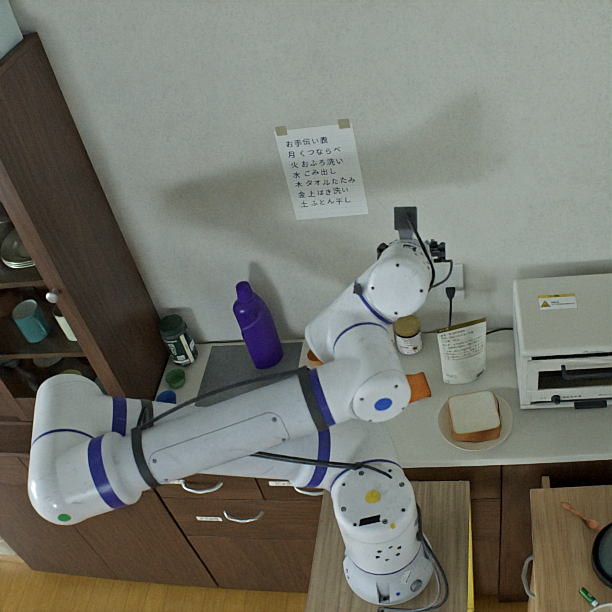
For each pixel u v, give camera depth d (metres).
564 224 1.659
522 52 1.387
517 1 1.315
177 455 1.139
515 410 1.699
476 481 1.704
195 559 2.220
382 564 1.358
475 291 1.843
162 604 2.415
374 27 1.401
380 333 1.187
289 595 2.353
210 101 1.572
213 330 2.083
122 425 1.286
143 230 1.859
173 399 1.968
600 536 1.436
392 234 1.757
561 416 1.654
